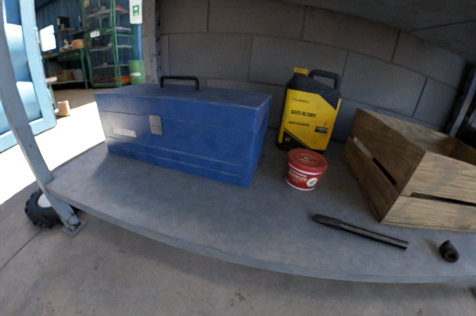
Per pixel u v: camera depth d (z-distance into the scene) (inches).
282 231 13.26
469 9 6.00
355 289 16.15
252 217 14.23
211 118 14.37
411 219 13.57
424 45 19.63
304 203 16.24
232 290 15.77
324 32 22.92
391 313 13.46
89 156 19.07
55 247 15.19
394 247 12.17
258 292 15.83
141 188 15.53
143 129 16.79
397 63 22.45
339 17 21.21
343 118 29.41
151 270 16.19
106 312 11.65
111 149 19.82
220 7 23.34
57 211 15.57
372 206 16.10
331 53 24.33
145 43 27.94
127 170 17.61
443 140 21.10
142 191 15.21
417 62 21.35
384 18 14.28
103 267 15.14
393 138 14.16
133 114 16.15
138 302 13.22
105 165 17.88
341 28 22.02
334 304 14.86
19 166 25.97
